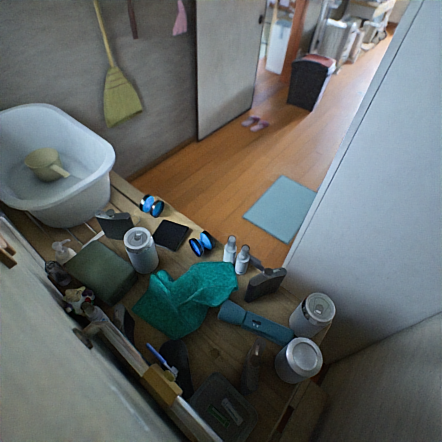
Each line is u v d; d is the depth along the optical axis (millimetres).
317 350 471
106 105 1565
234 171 2303
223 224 1945
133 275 628
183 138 2399
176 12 1658
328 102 3147
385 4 3532
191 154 2417
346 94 3300
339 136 2717
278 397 528
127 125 1838
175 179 2208
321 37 3072
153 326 595
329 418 949
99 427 182
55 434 125
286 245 1858
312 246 904
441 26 401
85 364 305
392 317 855
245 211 2031
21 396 126
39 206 837
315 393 1028
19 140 1232
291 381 508
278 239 1882
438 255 626
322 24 3176
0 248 344
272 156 2456
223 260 708
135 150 2023
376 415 694
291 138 2649
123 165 2009
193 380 540
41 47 1215
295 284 1118
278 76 3514
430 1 393
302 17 2826
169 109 2069
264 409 515
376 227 693
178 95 2062
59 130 1238
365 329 988
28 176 1213
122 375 513
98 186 1001
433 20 403
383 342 938
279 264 1763
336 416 907
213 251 732
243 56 2351
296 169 2361
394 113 511
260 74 3523
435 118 474
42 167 1115
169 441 372
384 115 524
